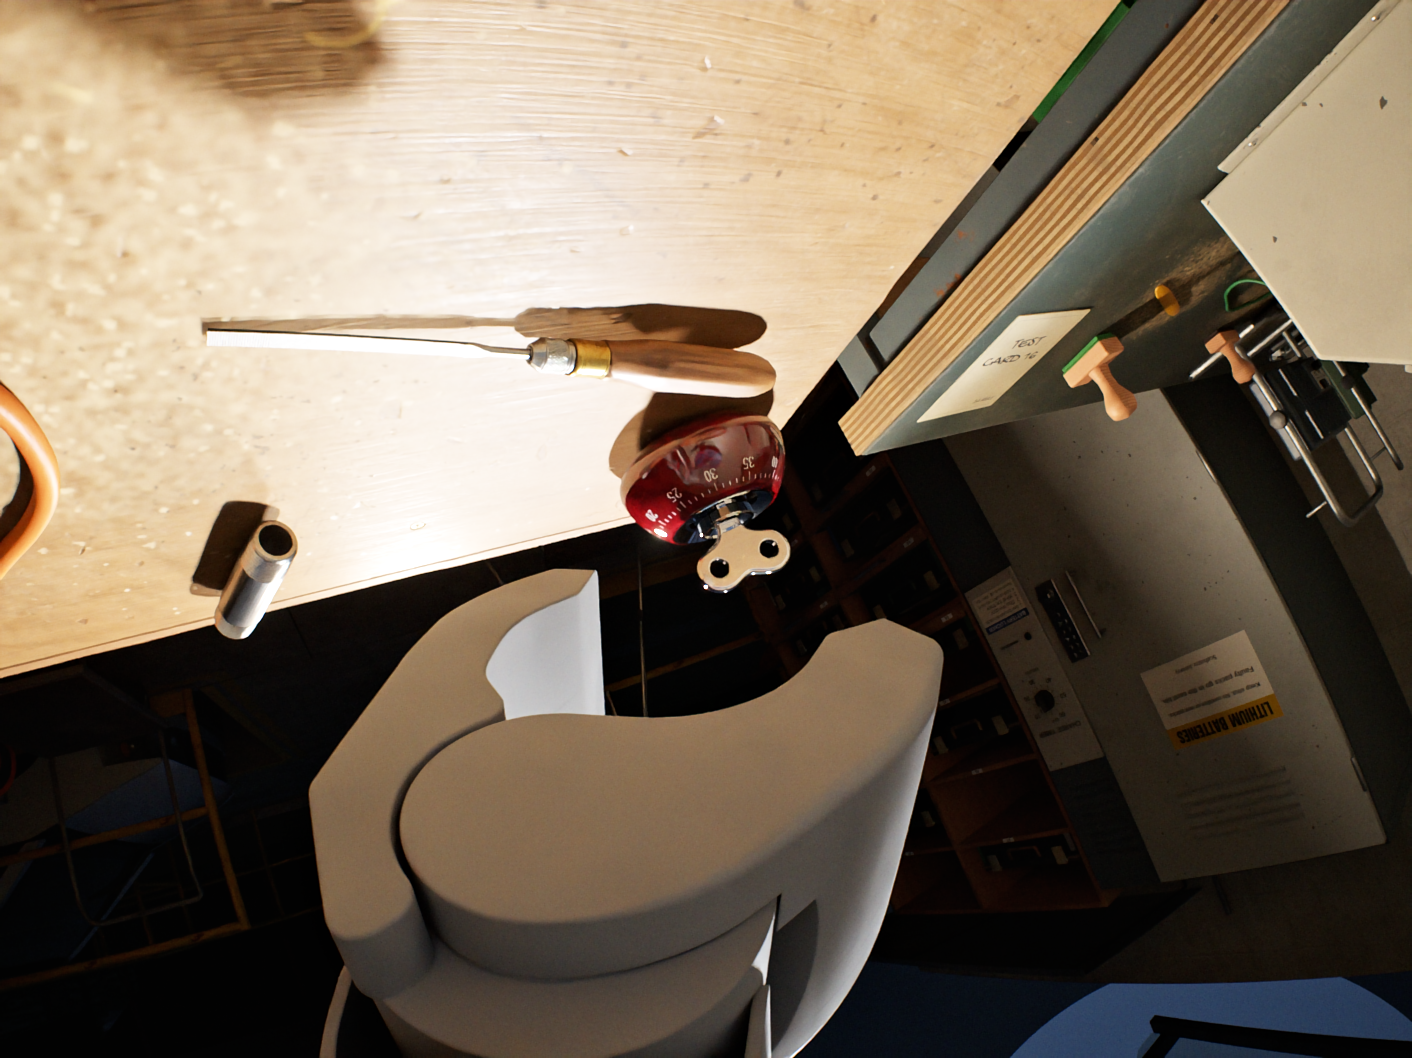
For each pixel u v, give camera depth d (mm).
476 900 75
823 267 265
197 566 261
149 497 208
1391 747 1139
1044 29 182
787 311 285
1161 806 1477
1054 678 1727
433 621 3173
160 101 105
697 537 368
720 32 151
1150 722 1485
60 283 125
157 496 210
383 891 74
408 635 3206
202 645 2338
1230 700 1296
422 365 220
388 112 135
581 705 172
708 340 281
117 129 105
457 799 91
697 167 192
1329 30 275
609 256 213
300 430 220
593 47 143
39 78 86
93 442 173
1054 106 411
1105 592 1551
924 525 2098
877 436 616
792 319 292
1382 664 1275
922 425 630
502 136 156
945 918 2761
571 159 171
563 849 84
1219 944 1778
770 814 91
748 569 340
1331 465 1384
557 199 182
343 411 222
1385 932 1292
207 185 128
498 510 341
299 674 3063
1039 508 1679
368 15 113
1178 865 1442
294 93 120
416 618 3046
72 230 117
